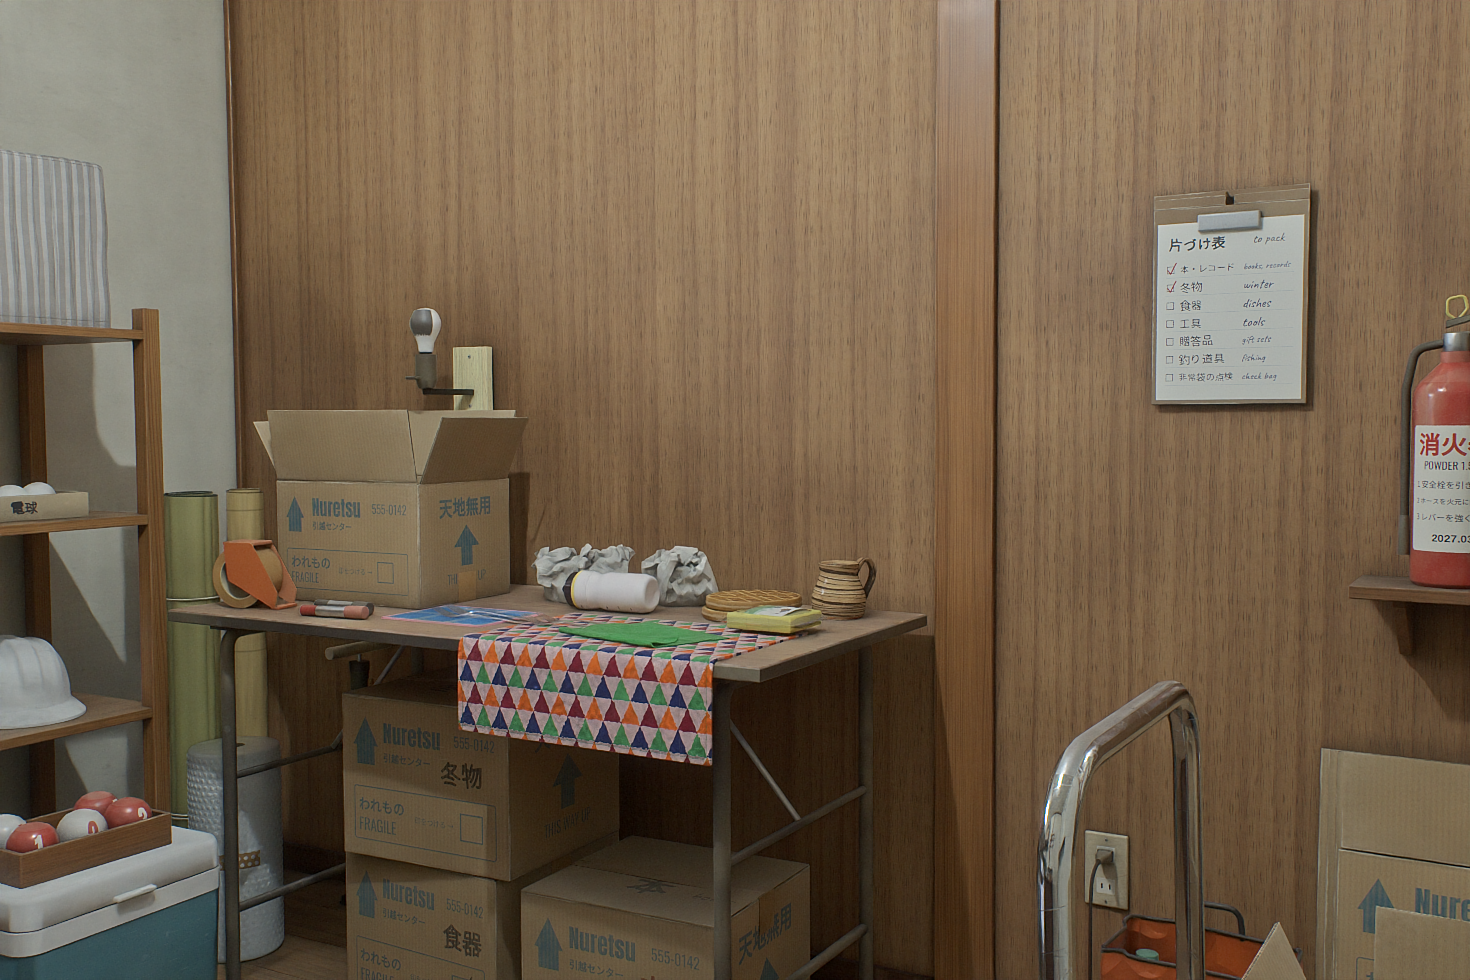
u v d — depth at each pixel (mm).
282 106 3448
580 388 3036
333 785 3472
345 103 3342
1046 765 2549
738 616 2362
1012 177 2529
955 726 2617
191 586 3214
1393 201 2222
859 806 2630
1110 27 2430
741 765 2875
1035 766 2560
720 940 2177
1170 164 2390
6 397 3048
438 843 2585
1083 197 2466
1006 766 2588
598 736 2208
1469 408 2061
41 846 2347
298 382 3467
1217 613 2385
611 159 2966
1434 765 2191
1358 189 2246
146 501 2852
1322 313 2281
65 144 3154
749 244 2808
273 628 2586
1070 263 2483
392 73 3263
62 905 2313
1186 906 1337
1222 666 2386
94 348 3224
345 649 3216
